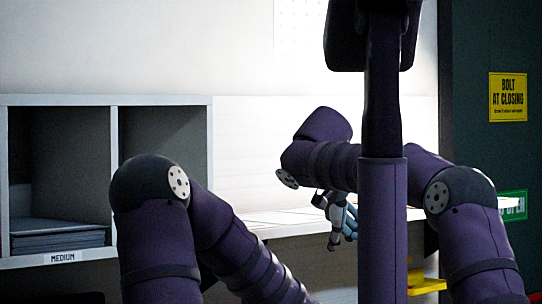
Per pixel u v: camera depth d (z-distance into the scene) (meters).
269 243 2.301
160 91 2.129
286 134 2.342
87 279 1.970
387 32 1.123
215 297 2.190
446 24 2.777
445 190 1.403
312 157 1.643
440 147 2.751
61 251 1.656
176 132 1.925
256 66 2.313
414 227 2.649
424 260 2.676
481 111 3.276
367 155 1.126
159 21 2.129
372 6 1.124
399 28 1.125
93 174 1.756
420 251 2.665
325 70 2.465
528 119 3.461
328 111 1.734
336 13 1.160
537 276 3.491
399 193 1.120
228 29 2.258
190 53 2.184
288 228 2.002
